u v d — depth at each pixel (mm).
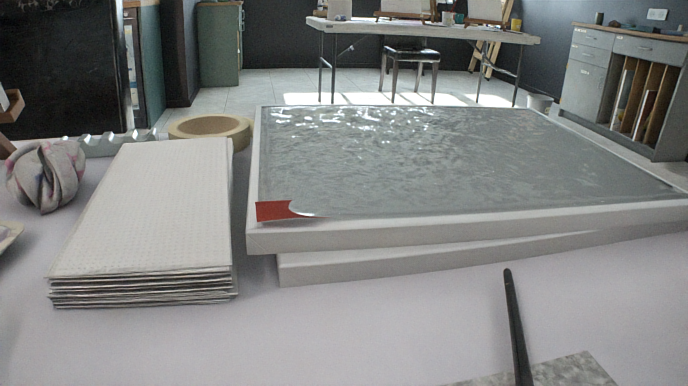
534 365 198
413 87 4367
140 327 218
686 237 318
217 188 324
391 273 272
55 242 288
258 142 397
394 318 237
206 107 3410
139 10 2494
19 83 703
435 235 274
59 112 731
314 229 260
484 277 272
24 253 271
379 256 264
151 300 232
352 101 3692
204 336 217
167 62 3227
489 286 263
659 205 299
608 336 216
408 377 197
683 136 2561
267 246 260
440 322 233
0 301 223
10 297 227
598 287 258
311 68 5213
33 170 311
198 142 418
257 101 3609
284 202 244
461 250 275
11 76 697
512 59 4883
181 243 252
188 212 287
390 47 3652
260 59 5084
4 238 275
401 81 4640
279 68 5164
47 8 678
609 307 239
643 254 294
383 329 228
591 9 3470
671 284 258
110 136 450
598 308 239
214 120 521
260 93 3890
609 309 237
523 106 3886
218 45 3954
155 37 2944
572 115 3490
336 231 262
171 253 241
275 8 4842
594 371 191
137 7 2664
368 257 263
